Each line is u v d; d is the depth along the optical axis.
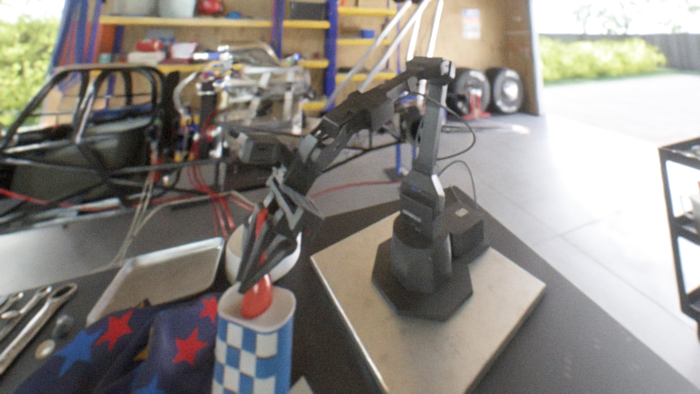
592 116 4.876
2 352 0.426
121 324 0.434
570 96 6.611
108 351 0.408
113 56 2.986
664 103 5.888
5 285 1.510
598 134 3.944
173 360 0.396
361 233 0.669
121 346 0.416
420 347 0.421
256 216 0.370
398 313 0.470
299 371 0.402
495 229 0.704
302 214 0.323
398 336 0.436
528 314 0.482
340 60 4.355
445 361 0.402
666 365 0.410
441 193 0.568
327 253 0.606
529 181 2.628
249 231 0.367
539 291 0.515
